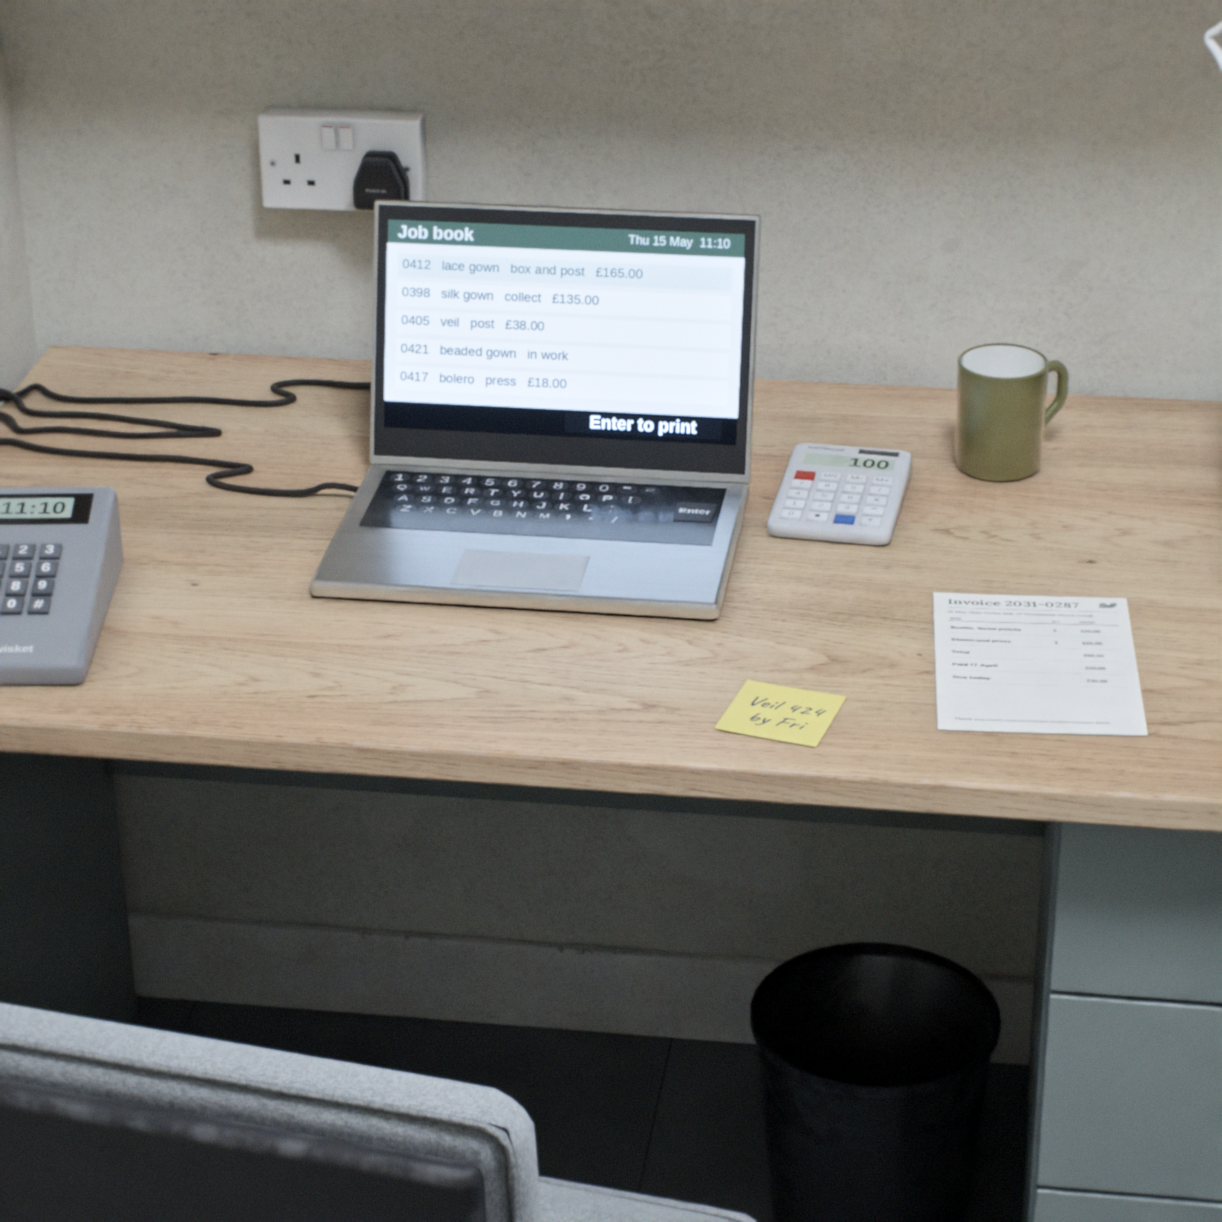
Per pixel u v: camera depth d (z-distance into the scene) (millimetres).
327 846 3045
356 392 2693
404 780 2922
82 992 2936
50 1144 1574
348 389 2699
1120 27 2536
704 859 2986
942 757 2122
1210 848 2135
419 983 3091
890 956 2748
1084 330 2668
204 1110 1562
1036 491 2499
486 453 2508
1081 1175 2286
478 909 3054
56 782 2818
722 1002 3047
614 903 3026
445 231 2480
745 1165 2896
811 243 2667
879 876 2966
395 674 2237
